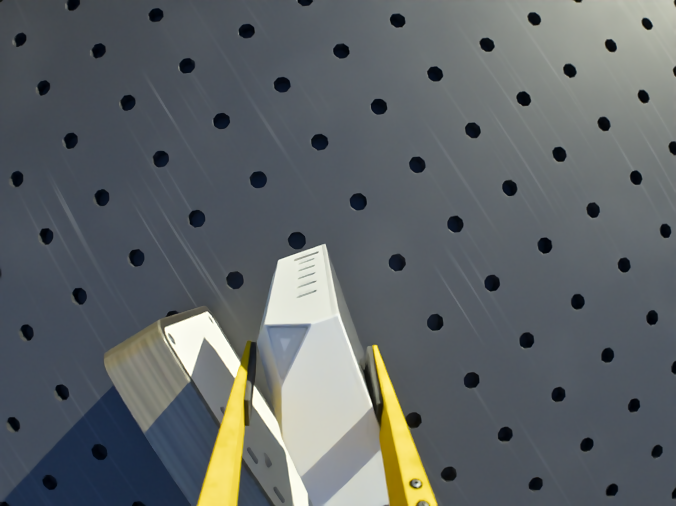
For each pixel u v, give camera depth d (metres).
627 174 0.382
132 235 0.350
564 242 0.374
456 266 0.366
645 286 0.378
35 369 0.338
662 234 0.394
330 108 0.366
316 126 0.364
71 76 0.352
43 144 0.348
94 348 0.343
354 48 0.370
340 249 0.360
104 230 0.348
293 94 0.364
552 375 0.368
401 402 0.358
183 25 0.361
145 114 0.355
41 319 0.341
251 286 0.354
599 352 0.372
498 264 0.369
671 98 0.390
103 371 0.342
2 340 0.337
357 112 0.367
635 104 0.386
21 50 0.350
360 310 0.359
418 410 0.358
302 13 0.368
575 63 0.384
